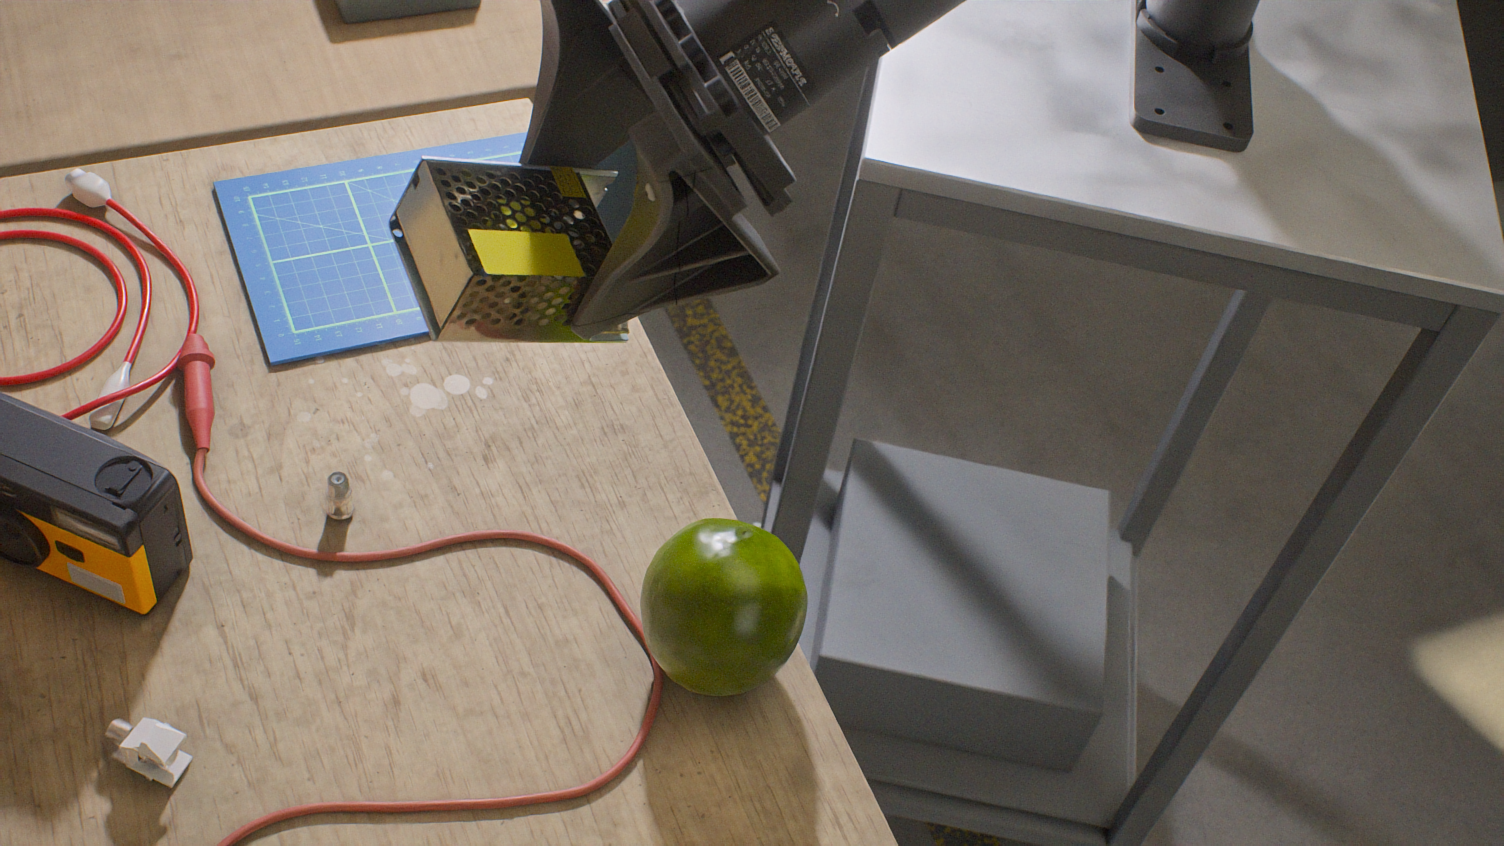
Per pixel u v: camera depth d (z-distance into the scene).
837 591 1.432
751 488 1.902
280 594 0.740
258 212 0.882
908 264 2.173
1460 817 1.753
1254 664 1.219
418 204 0.627
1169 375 2.110
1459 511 2.030
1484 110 2.562
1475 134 1.022
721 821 0.700
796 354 2.044
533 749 0.709
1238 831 1.706
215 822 0.669
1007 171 0.938
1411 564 1.965
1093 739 1.492
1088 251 0.955
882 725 1.454
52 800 0.666
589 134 0.657
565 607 0.756
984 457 1.980
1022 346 2.106
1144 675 1.813
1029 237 0.954
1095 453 2.008
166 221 0.874
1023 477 1.543
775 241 2.166
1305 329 2.198
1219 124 0.976
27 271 0.839
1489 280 0.936
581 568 0.771
